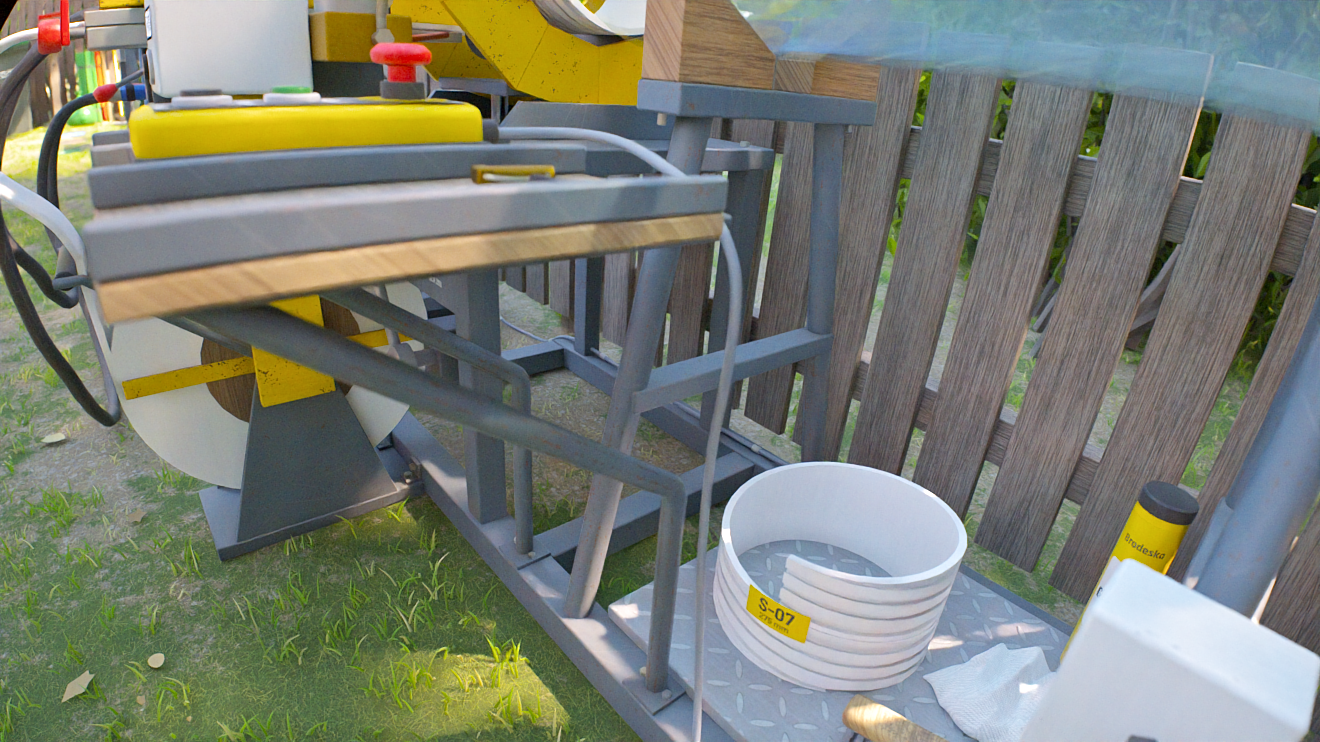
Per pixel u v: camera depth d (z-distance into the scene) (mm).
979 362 867
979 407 882
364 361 323
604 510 696
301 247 237
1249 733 249
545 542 854
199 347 748
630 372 649
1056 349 788
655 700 641
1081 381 774
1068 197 750
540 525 955
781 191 1045
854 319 1003
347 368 317
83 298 1217
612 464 473
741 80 579
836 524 854
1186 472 1232
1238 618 292
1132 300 709
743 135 1076
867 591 589
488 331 764
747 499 793
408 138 406
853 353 1019
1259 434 508
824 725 615
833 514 849
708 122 584
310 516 890
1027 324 813
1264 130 569
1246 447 648
